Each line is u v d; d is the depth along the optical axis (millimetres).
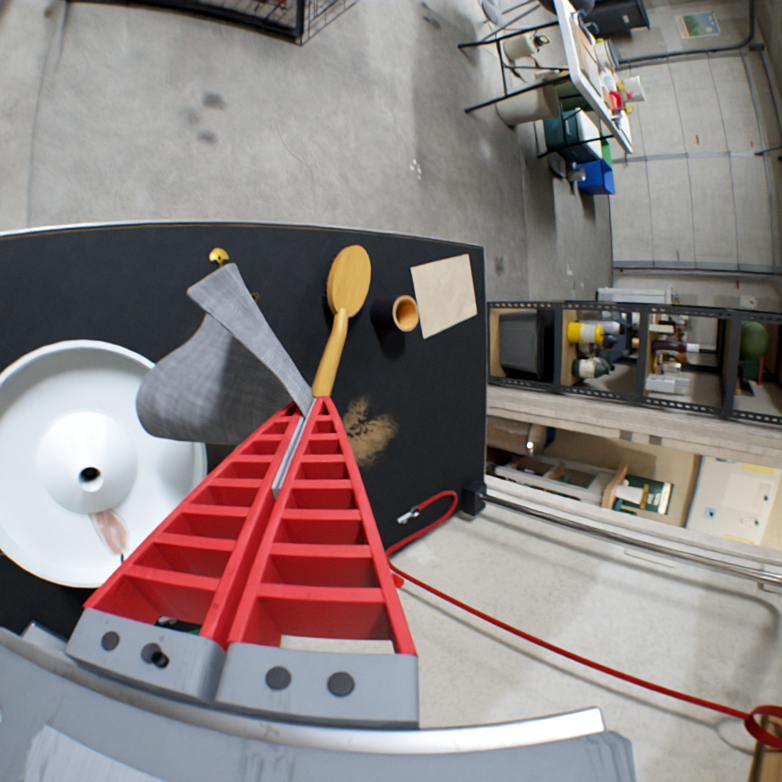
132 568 71
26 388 209
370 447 624
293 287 488
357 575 81
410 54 1547
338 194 1409
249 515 88
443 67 1730
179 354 227
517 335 2096
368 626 73
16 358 265
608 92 1654
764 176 2678
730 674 330
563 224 3035
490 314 2100
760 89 2339
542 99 1900
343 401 572
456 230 1960
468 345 785
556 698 390
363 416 604
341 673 53
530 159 2514
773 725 213
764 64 2124
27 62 531
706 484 1759
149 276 356
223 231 407
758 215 2870
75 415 241
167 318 378
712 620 440
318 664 55
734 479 1631
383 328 590
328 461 108
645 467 2042
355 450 601
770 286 2996
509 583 643
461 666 471
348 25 1266
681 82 2975
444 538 807
